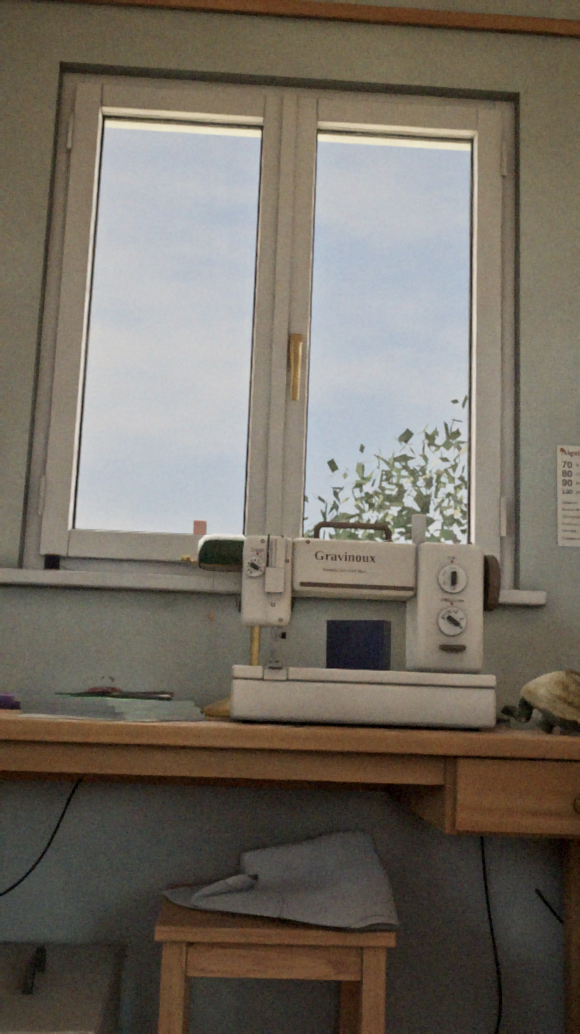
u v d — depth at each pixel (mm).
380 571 1588
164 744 1347
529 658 2005
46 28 2170
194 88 2205
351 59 2198
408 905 1915
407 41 2212
